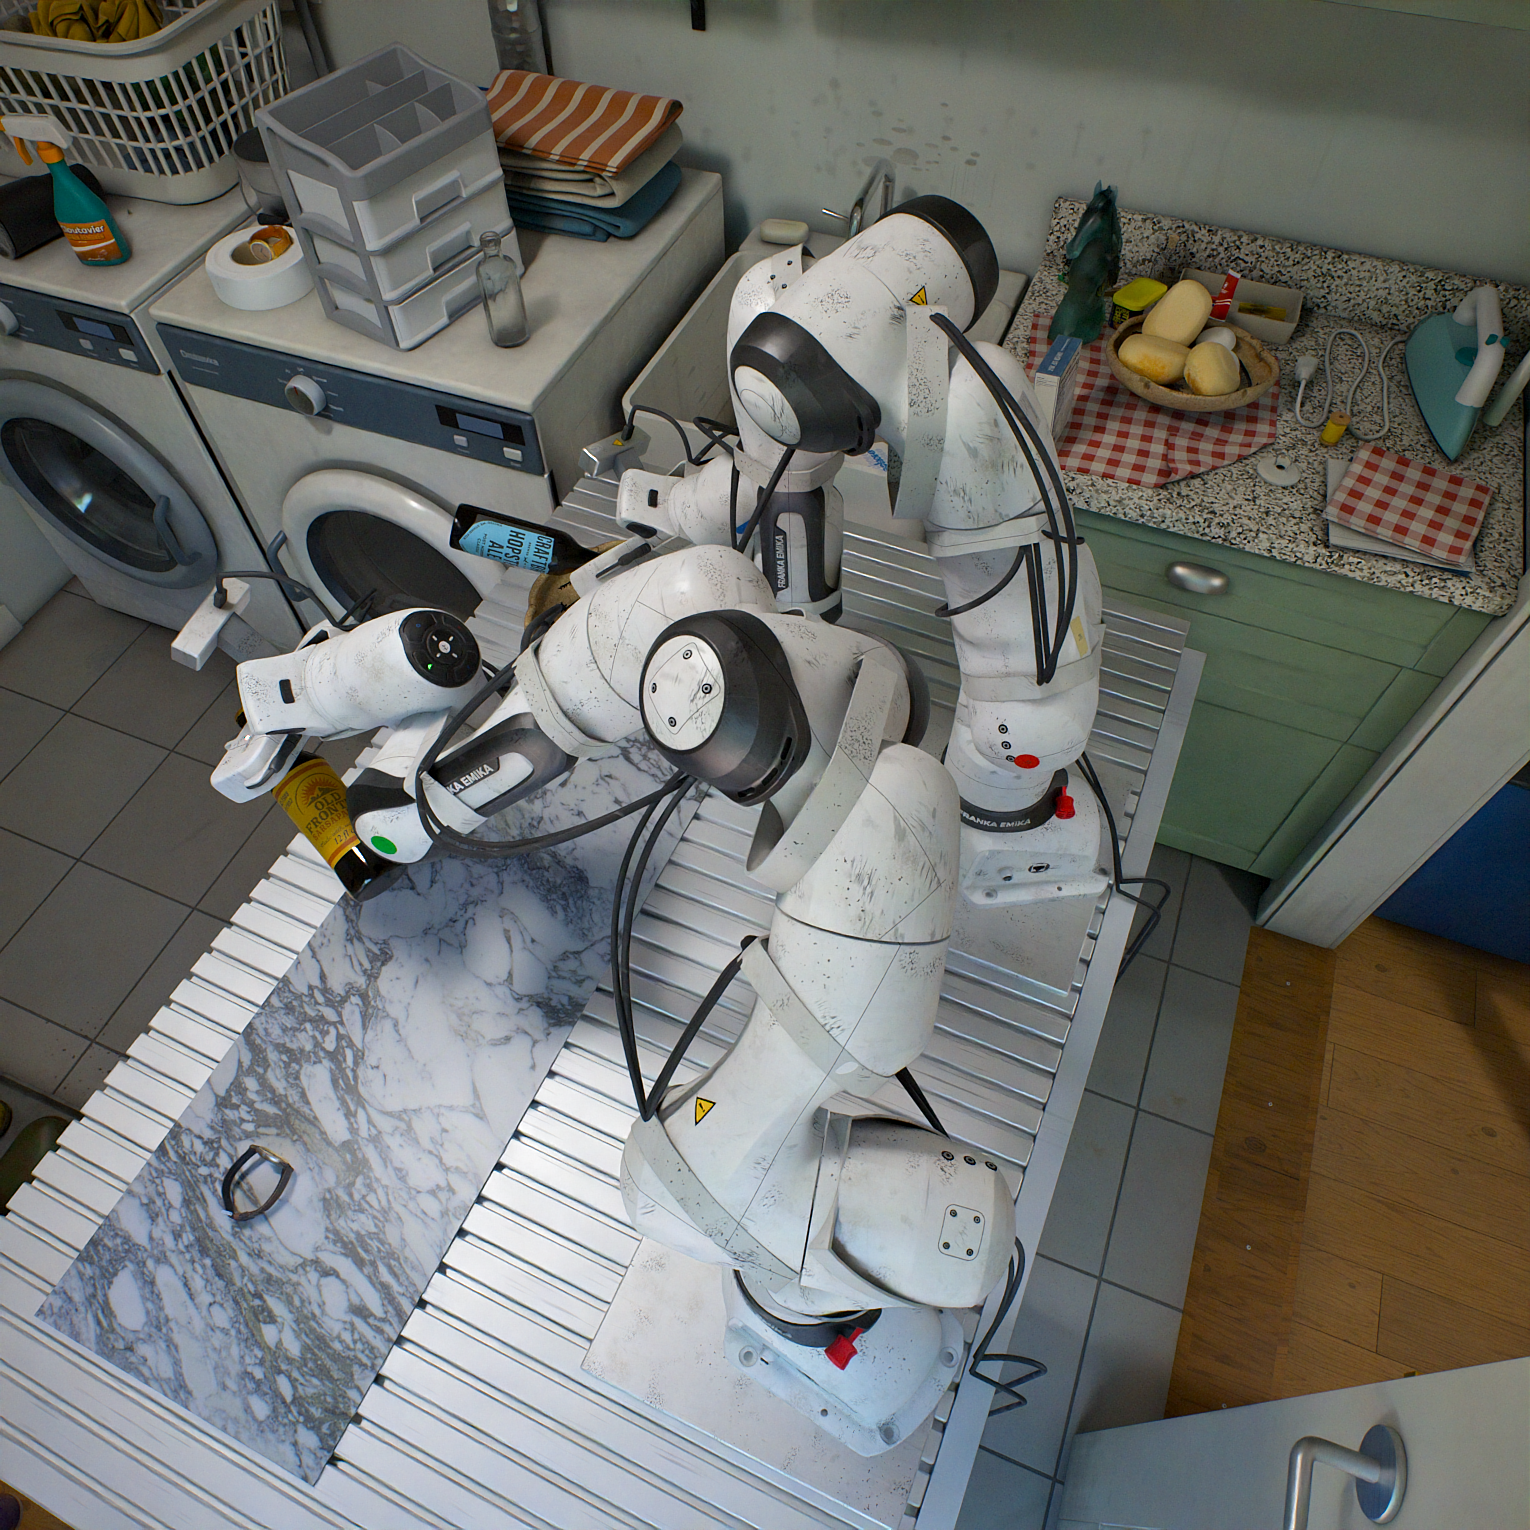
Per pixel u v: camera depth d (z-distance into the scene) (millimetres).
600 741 804
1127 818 1259
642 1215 674
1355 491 1460
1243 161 1611
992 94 1673
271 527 2024
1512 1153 1844
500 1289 988
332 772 1060
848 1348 828
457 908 1207
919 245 746
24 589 2591
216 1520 890
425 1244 1008
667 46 1807
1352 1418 832
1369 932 2085
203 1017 1155
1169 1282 1743
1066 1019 1135
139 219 1808
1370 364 1645
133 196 1839
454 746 840
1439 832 1701
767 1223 651
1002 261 1882
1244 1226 1784
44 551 2609
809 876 632
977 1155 687
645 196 1748
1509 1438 643
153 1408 948
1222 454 1525
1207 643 1660
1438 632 1481
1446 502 1445
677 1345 950
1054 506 800
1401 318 1678
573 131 1665
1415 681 1552
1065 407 1520
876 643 723
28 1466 914
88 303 1699
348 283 1526
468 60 1964
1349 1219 1790
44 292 1719
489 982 1156
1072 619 859
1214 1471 1061
